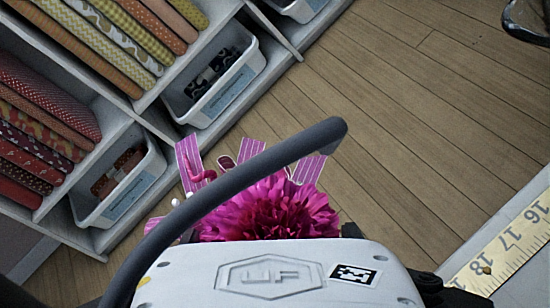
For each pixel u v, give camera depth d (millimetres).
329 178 1589
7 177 1804
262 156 122
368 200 1465
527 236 357
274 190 289
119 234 2046
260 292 170
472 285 363
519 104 1339
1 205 1780
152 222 329
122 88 1788
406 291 169
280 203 279
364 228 1427
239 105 1940
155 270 202
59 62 1618
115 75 1756
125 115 1830
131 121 1806
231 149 1939
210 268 195
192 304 167
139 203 2002
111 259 2039
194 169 359
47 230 1880
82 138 1816
